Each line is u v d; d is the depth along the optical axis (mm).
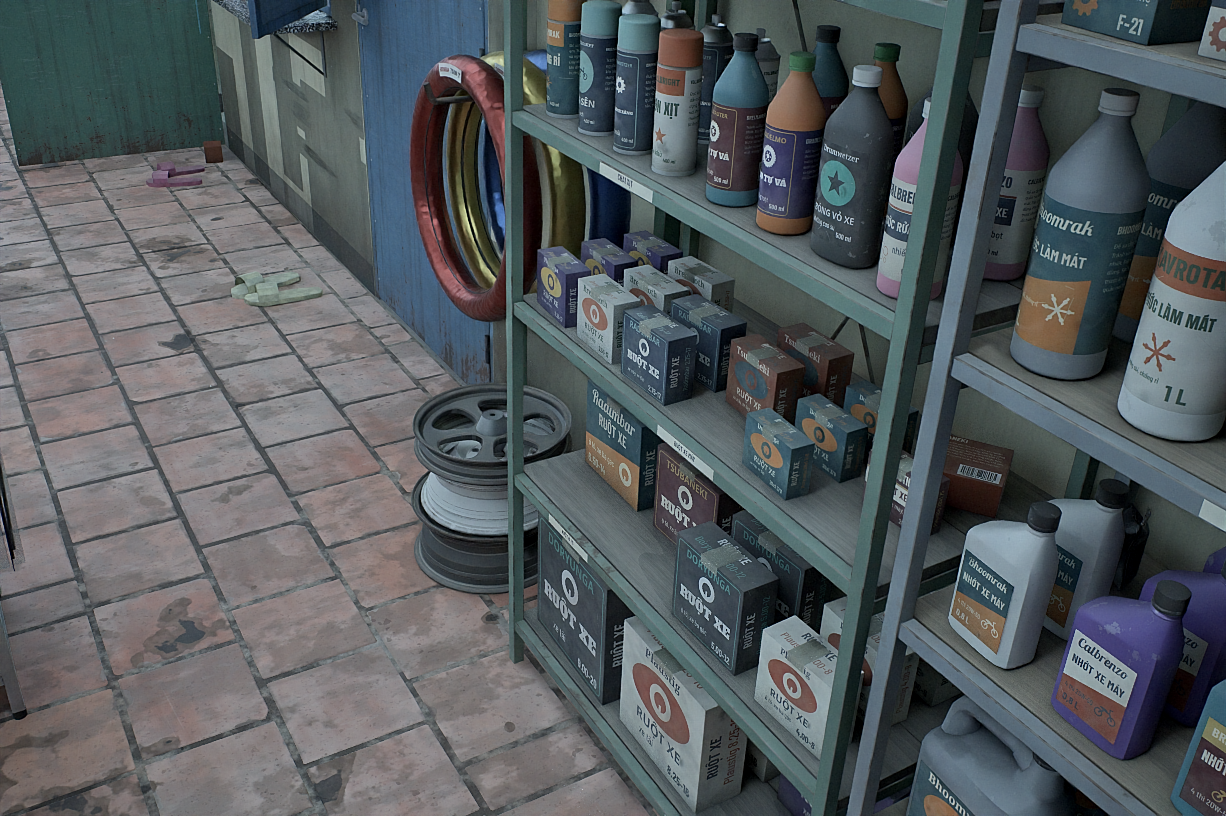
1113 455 1087
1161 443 1089
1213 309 1023
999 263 1403
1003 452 1666
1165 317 1052
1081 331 1161
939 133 1179
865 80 1348
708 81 1827
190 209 5034
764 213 1525
